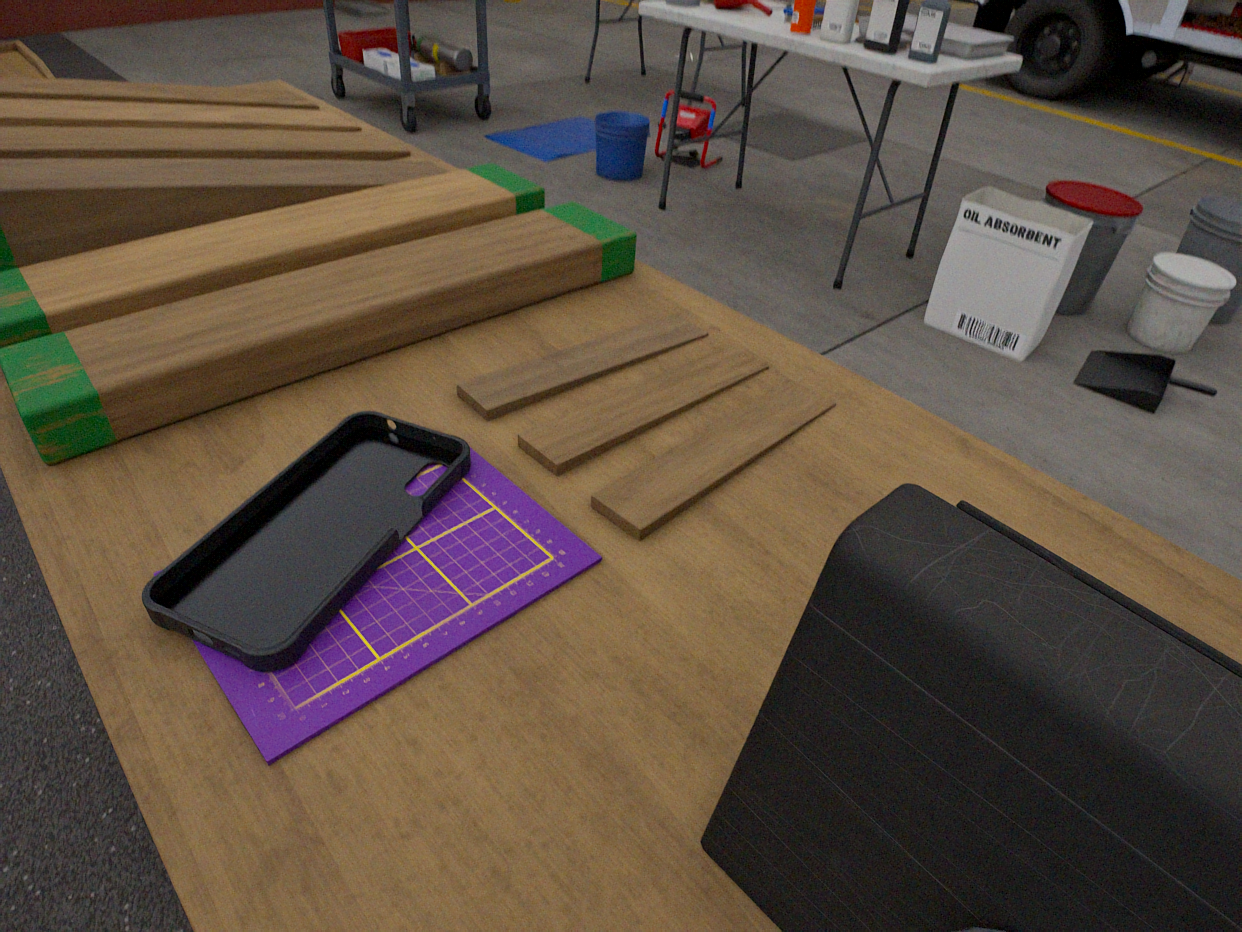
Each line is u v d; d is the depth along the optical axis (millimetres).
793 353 585
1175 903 168
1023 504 462
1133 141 4665
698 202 3254
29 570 1475
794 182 3542
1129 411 2179
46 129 699
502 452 470
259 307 515
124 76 4431
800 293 2631
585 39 5936
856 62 2248
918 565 203
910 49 2208
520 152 3639
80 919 1006
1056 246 2145
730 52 5884
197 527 405
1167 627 214
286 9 6299
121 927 1003
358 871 275
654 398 516
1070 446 2023
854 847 233
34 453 443
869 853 230
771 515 440
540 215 669
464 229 636
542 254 606
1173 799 164
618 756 318
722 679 351
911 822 216
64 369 445
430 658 347
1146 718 169
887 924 231
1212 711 170
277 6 6242
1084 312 2658
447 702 333
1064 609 193
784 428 501
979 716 194
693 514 437
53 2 5251
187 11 5835
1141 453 2019
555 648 359
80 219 594
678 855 288
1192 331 2422
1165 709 170
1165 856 167
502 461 463
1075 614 192
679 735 327
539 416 502
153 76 4452
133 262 558
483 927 264
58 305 503
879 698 215
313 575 376
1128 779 170
